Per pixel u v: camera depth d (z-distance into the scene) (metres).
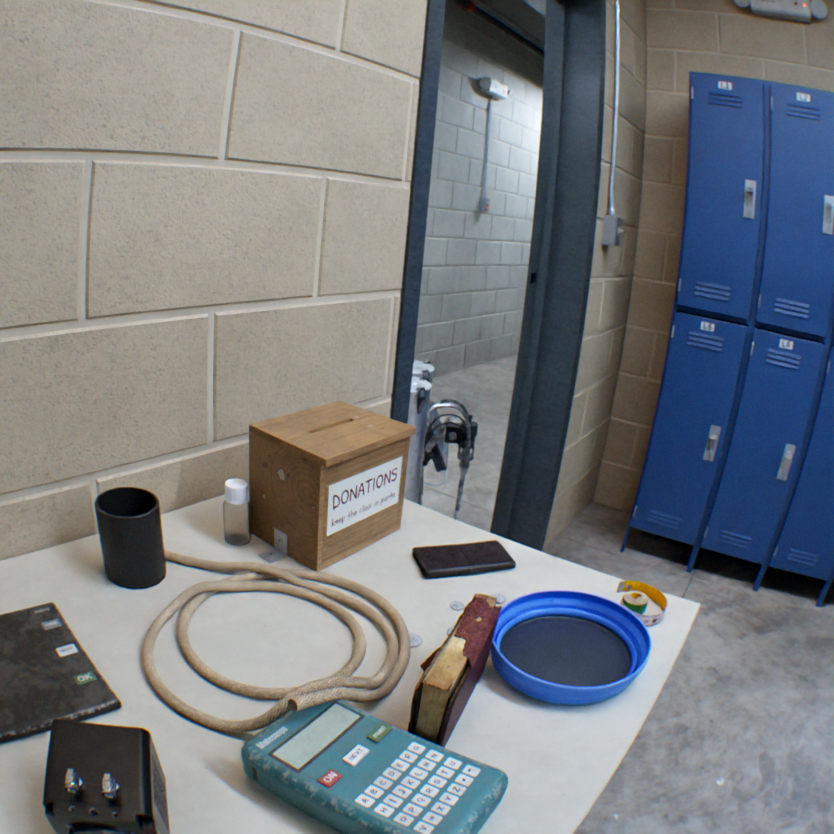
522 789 0.379
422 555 0.751
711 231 1.810
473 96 4.214
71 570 0.613
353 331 1.063
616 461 2.509
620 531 2.318
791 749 0.967
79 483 0.688
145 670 0.471
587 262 1.895
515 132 4.800
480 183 4.508
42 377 0.624
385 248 1.087
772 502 1.738
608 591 0.695
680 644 0.571
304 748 0.371
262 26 0.763
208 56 0.709
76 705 0.392
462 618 0.499
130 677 0.465
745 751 1.018
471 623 0.489
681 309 1.930
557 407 2.016
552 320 1.994
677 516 1.980
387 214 1.072
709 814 0.835
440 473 2.831
